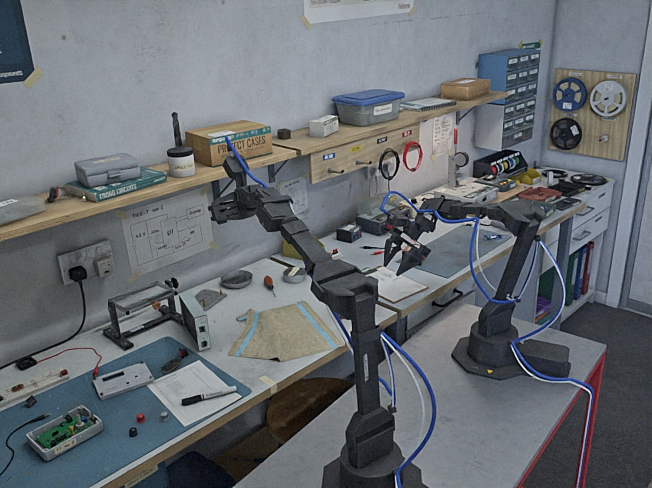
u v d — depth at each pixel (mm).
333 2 2141
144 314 1841
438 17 2575
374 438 1191
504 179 2772
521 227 1438
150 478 1325
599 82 3200
